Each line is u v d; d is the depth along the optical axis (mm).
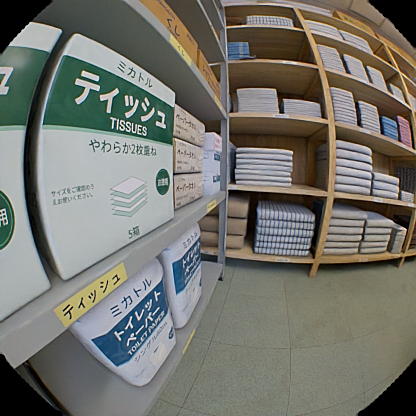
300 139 1005
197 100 450
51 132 76
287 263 969
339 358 235
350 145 617
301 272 847
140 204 207
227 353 392
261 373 291
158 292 259
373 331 254
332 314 469
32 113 76
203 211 432
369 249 667
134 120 173
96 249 136
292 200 1114
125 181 176
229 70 747
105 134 135
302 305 582
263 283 792
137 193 199
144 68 242
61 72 60
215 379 285
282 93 960
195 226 467
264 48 769
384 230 608
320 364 251
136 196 198
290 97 949
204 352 398
